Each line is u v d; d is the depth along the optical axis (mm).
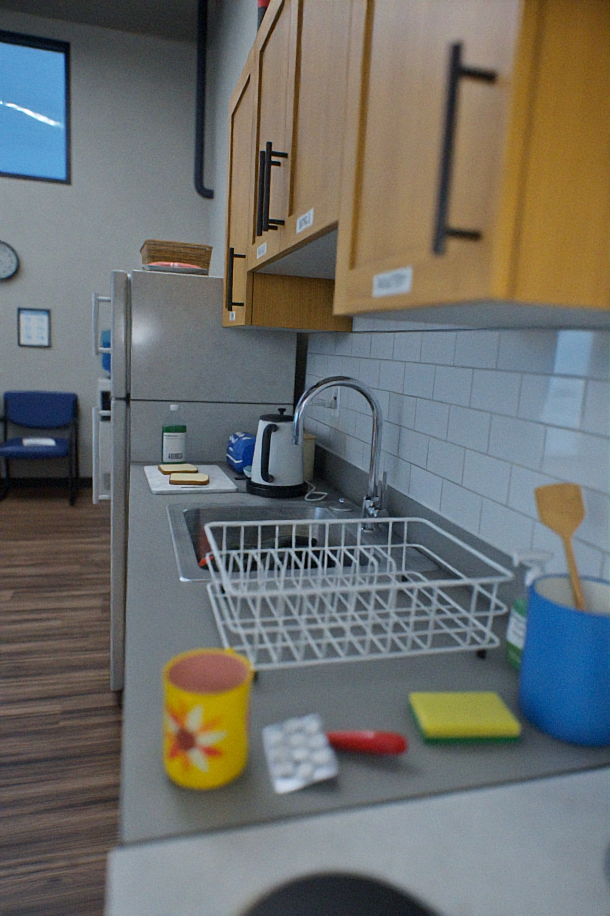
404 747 630
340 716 713
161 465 1948
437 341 1267
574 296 543
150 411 2116
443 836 542
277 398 2230
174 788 584
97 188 4995
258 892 472
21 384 5101
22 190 4853
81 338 5163
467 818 564
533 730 707
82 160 4930
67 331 5124
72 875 1530
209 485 1771
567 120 511
